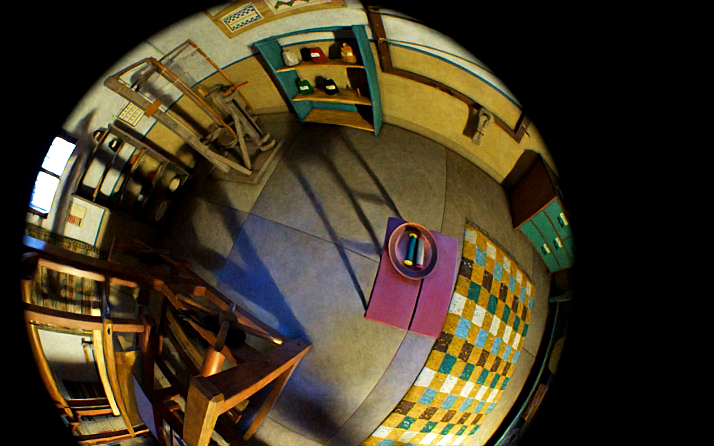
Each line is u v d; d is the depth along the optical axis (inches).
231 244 53.44
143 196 51.36
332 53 19.37
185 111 45.23
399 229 21.64
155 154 42.55
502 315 23.70
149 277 27.92
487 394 19.28
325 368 39.72
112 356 13.18
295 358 31.78
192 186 67.71
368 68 17.78
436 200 36.12
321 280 43.34
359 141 45.48
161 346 55.18
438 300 19.22
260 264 49.07
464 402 23.20
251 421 42.95
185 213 65.39
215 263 54.51
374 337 37.48
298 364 41.88
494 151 17.12
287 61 22.92
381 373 35.31
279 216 49.51
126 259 56.40
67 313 5.91
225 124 43.35
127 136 24.89
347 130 47.43
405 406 30.79
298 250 46.24
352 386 36.87
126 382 16.00
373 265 40.01
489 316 26.15
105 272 17.43
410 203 38.65
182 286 36.97
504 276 24.94
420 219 37.38
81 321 8.21
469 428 17.58
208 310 26.10
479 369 24.11
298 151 51.61
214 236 56.51
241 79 37.91
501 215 26.17
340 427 35.21
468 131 20.75
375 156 43.21
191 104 44.71
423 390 30.17
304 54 22.08
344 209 44.04
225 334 21.87
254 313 47.55
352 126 44.49
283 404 41.12
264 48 16.76
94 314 13.50
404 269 20.95
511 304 22.25
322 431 36.30
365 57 14.08
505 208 25.03
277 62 24.23
